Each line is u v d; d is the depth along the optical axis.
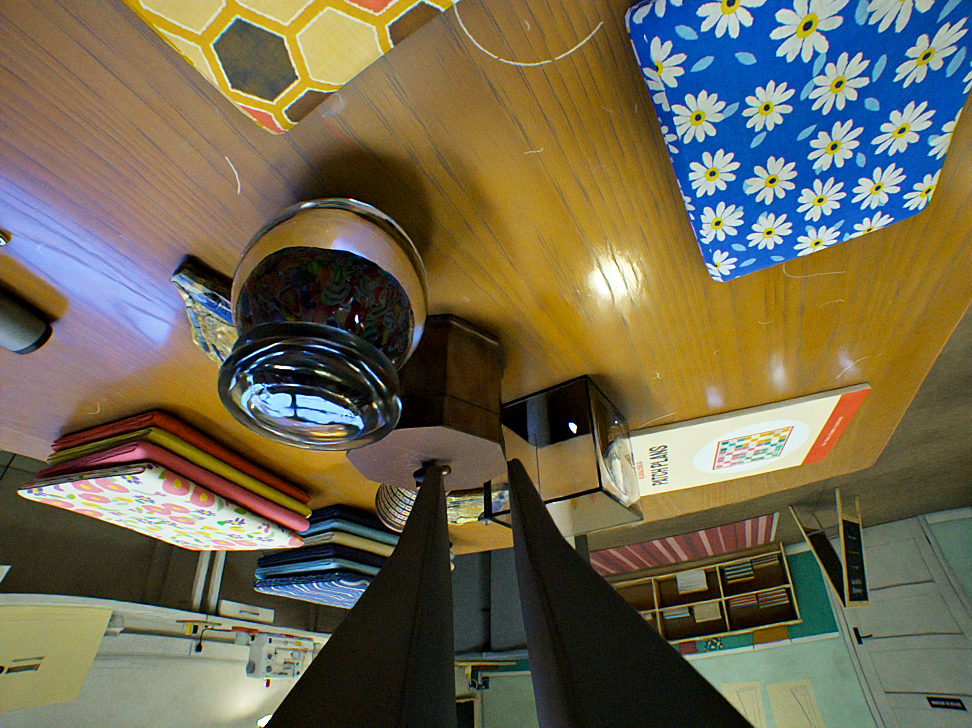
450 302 0.245
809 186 0.171
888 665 3.739
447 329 0.248
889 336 0.280
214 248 0.204
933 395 1.972
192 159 0.165
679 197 0.193
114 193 0.173
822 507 3.471
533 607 0.080
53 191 0.170
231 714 2.646
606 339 0.275
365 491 0.464
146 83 0.140
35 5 0.123
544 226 0.206
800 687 3.944
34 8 0.124
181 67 0.137
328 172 0.177
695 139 0.157
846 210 0.179
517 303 0.247
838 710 3.735
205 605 2.283
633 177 0.185
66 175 0.165
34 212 0.178
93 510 0.352
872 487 3.156
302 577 0.471
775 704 3.968
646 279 0.235
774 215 0.184
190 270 0.205
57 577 2.091
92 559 2.243
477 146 0.173
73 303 0.225
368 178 0.181
